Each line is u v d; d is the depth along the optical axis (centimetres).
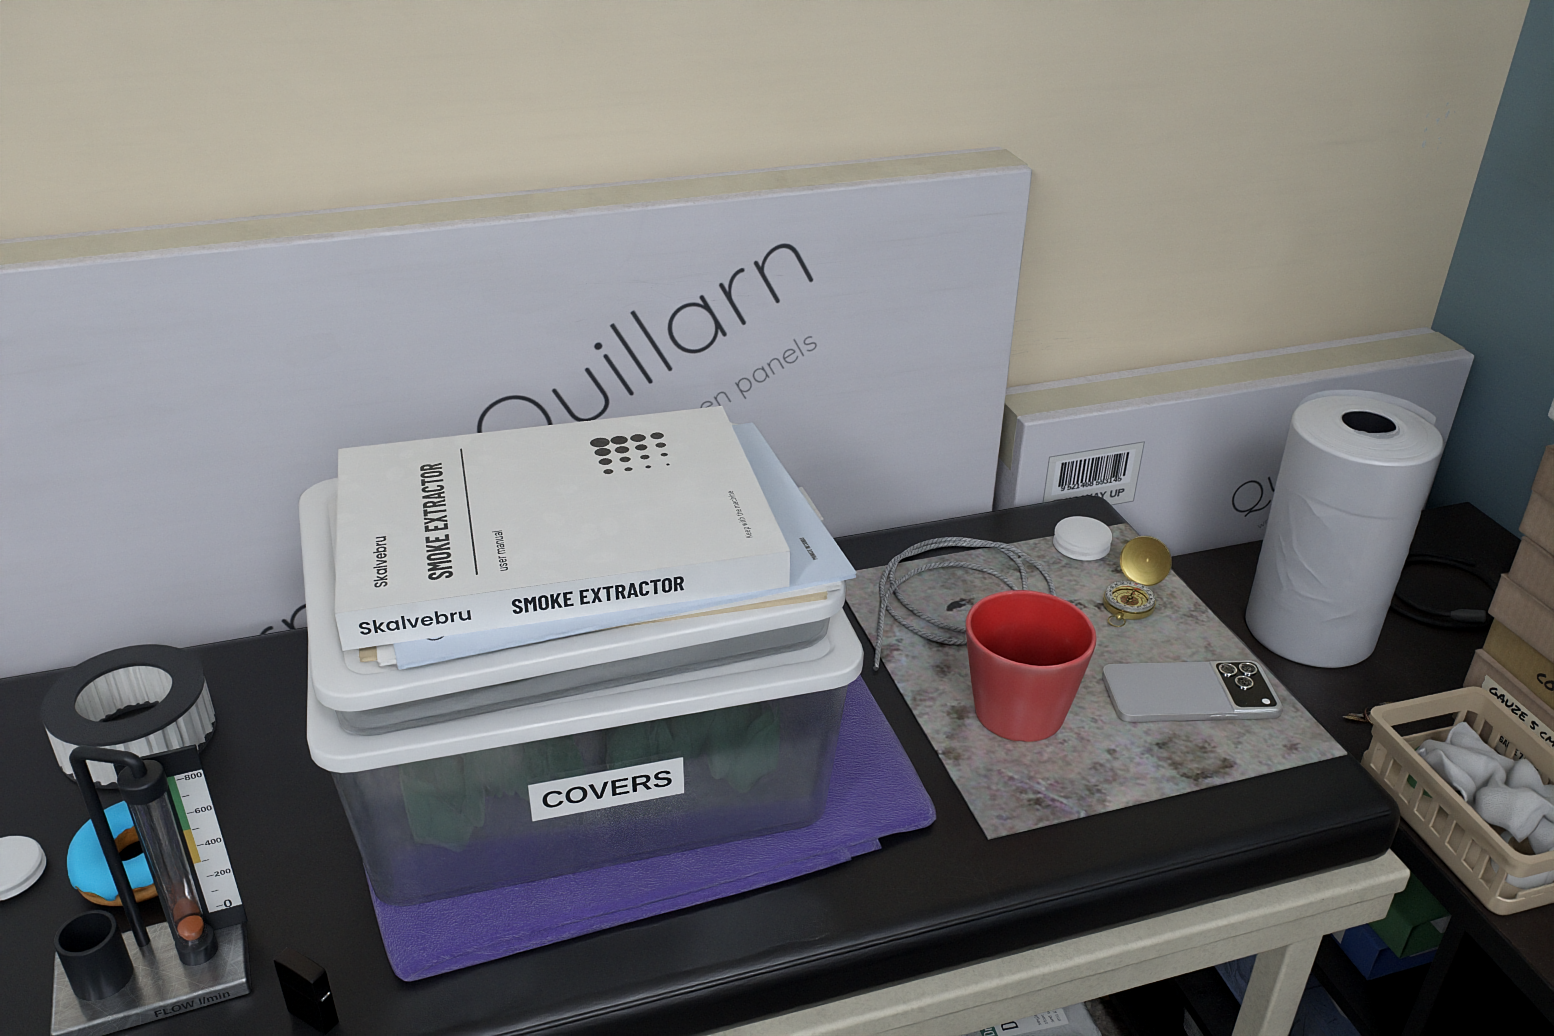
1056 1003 109.2
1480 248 162.8
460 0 117.0
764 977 96.9
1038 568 137.3
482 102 122.1
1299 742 116.4
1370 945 139.1
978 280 137.1
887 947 99.3
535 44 120.8
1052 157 142.8
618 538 92.6
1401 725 133.7
